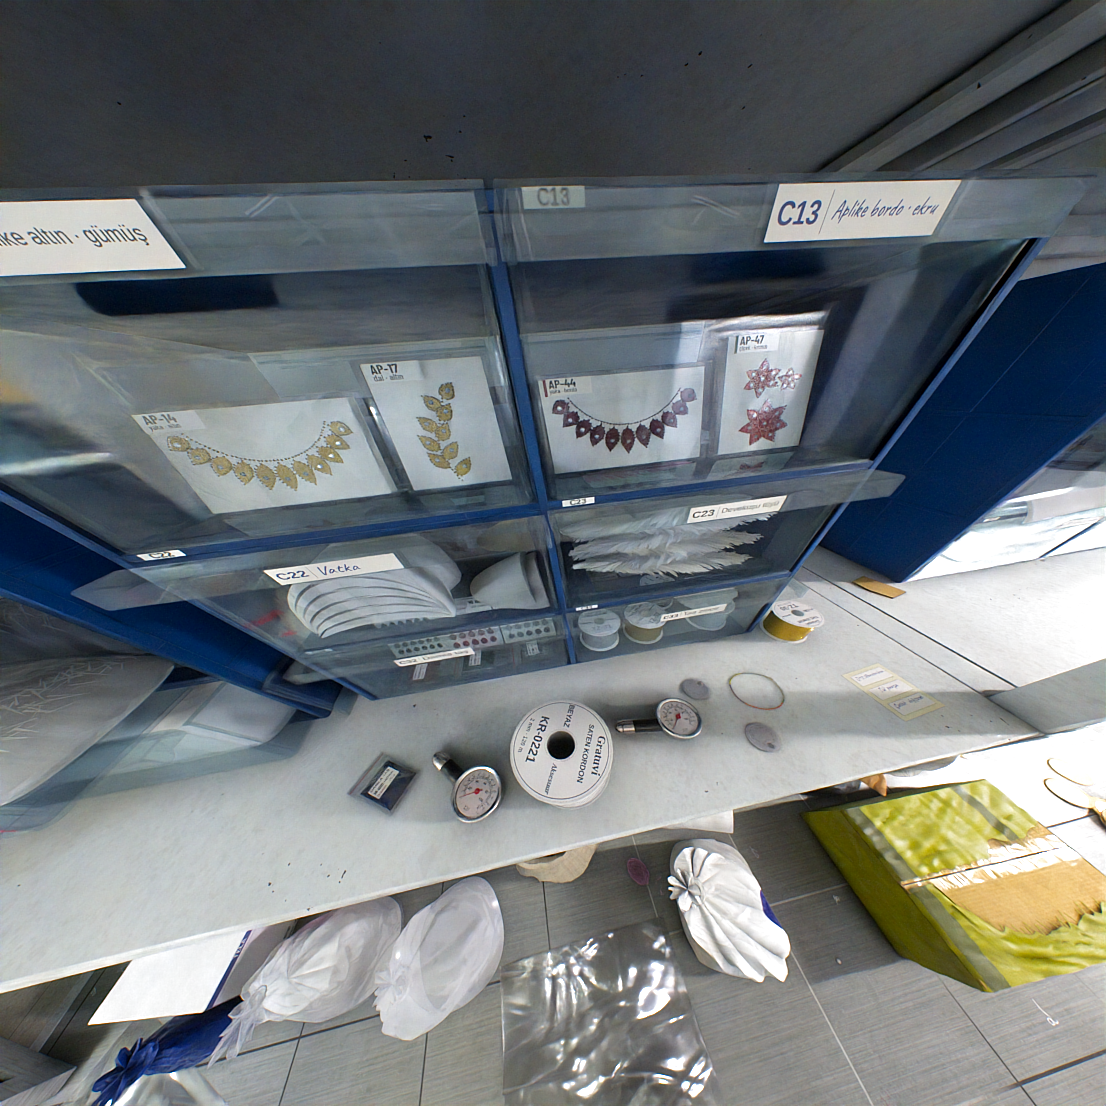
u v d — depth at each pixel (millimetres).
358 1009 792
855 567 618
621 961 826
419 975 728
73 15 154
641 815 293
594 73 206
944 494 472
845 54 208
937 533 491
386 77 197
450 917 805
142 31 163
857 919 857
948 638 446
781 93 233
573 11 171
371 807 316
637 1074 690
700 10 176
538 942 866
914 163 310
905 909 751
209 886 272
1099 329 322
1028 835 808
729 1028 730
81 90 188
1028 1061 669
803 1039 710
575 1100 670
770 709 374
